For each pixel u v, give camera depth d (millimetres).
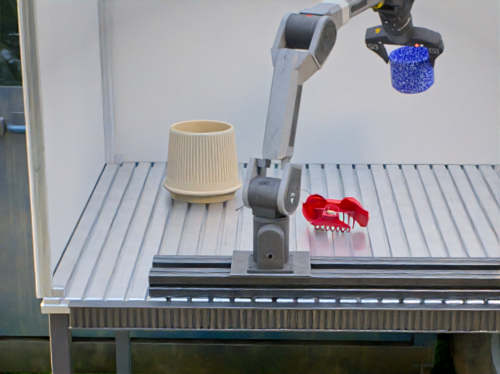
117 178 3195
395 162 3341
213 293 2439
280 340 3885
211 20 3219
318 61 2400
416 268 2502
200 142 2957
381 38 2775
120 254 2705
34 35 2264
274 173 3301
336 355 3872
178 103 3289
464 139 3321
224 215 2965
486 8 3210
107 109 3278
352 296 2441
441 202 3030
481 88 3277
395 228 2844
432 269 2503
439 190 3169
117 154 3333
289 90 2384
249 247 2715
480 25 3224
